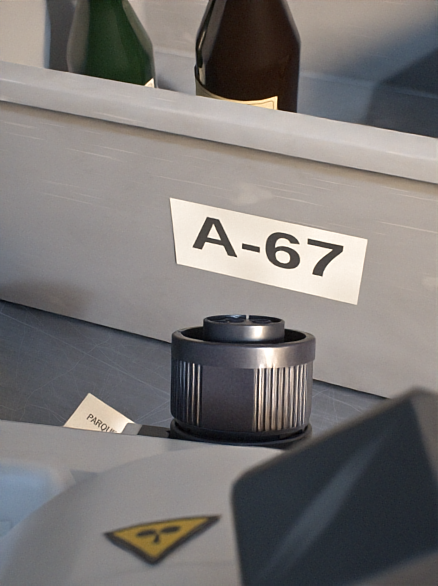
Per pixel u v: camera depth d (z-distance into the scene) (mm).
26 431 195
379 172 307
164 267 398
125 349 452
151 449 192
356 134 291
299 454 53
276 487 53
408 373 400
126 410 426
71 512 91
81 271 425
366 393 429
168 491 88
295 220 342
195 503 83
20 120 350
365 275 355
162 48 638
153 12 616
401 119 574
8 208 403
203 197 350
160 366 444
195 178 342
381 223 327
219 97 439
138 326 449
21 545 88
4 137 362
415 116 576
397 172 291
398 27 560
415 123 570
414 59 575
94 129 339
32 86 318
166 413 424
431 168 285
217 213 355
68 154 357
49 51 507
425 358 387
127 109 311
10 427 197
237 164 328
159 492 88
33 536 89
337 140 290
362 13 561
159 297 420
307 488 52
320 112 582
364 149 288
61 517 91
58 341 457
